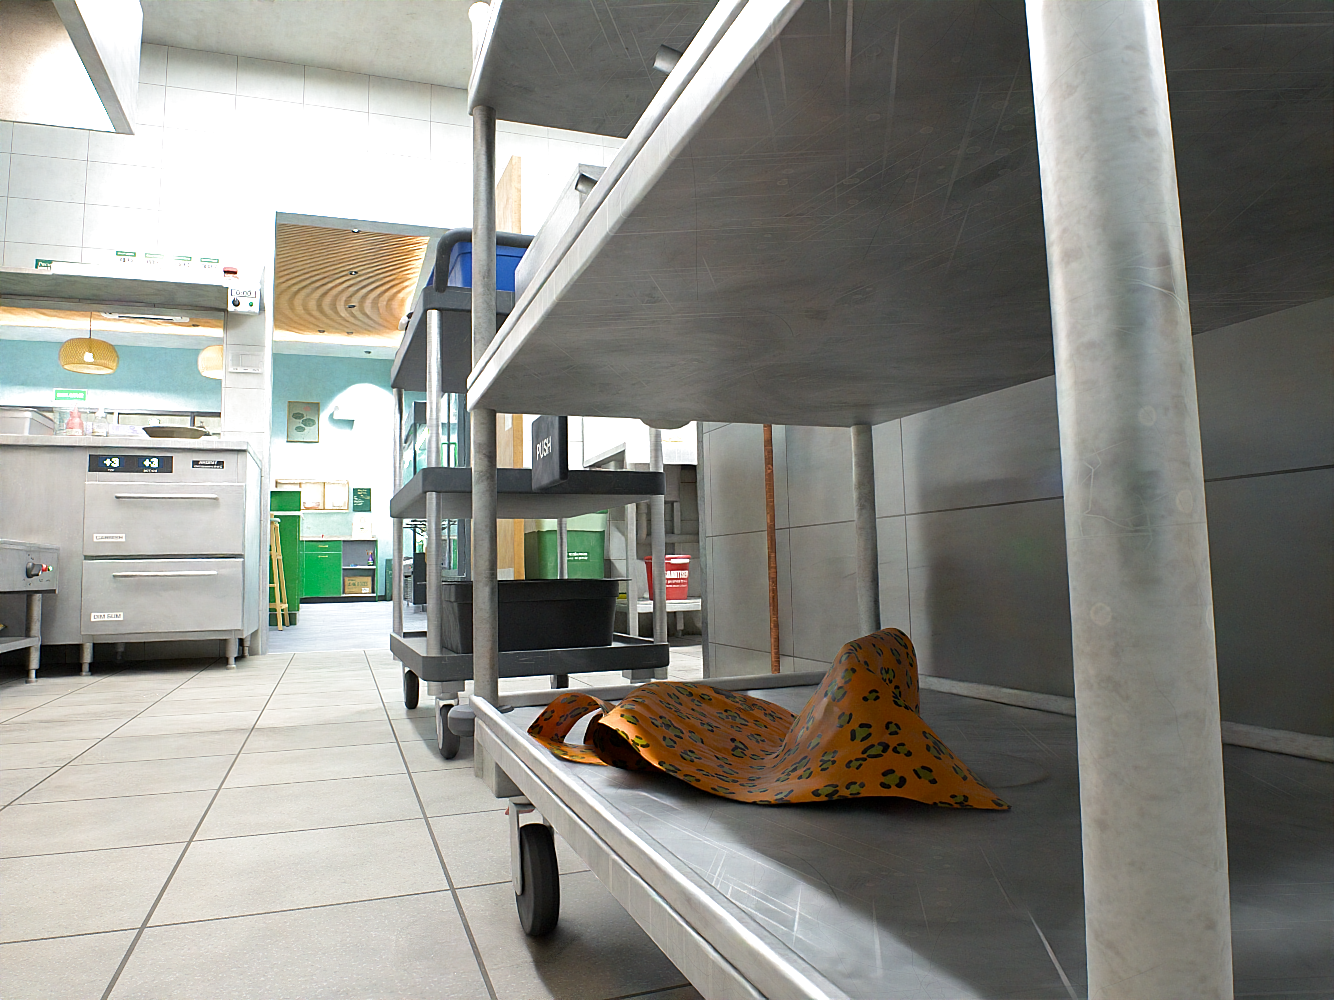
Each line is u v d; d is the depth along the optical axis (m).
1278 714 0.644
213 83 3.975
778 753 0.615
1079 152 0.164
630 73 0.872
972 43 0.282
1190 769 0.150
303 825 1.176
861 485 1.048
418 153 4.280
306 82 4.122
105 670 3.257
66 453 3.073
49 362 10.988
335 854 1.050
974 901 0.350
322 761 1.590
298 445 11.959
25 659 2.854
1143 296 0.157
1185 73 0.299
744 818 0.480
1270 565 0.652
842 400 0.897
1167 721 0.150
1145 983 0.149
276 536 6.035
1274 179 0.385
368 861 1.023
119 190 3.798
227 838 1.118
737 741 0.632
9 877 0.964
